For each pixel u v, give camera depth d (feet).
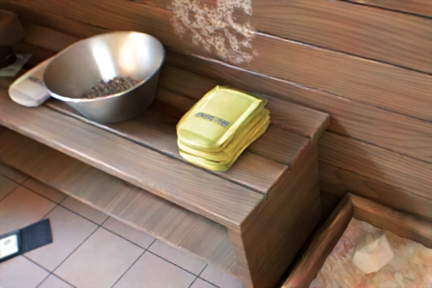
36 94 4.428
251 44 4.001
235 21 3.927
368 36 3.369
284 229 4.256
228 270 4.253
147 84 3.953
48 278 4.838
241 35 3.993
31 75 4.616
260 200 3.456
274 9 3.642
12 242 5.152
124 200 4.922
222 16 3.966
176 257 4.881
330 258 4.298
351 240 4.412
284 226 4.234
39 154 5.514
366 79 3.620
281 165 3.663
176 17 4.260
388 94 3.604
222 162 3.625
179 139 3.689
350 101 3.843
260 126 3.871
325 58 3.693
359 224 4.514
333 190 4.698
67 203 5.511
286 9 3.584
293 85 4.056
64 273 4.862
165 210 4.785
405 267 4.178
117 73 4.556
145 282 4.711
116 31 4.888
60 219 5.356
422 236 4.233
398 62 3.379
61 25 5.303
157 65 4.319
